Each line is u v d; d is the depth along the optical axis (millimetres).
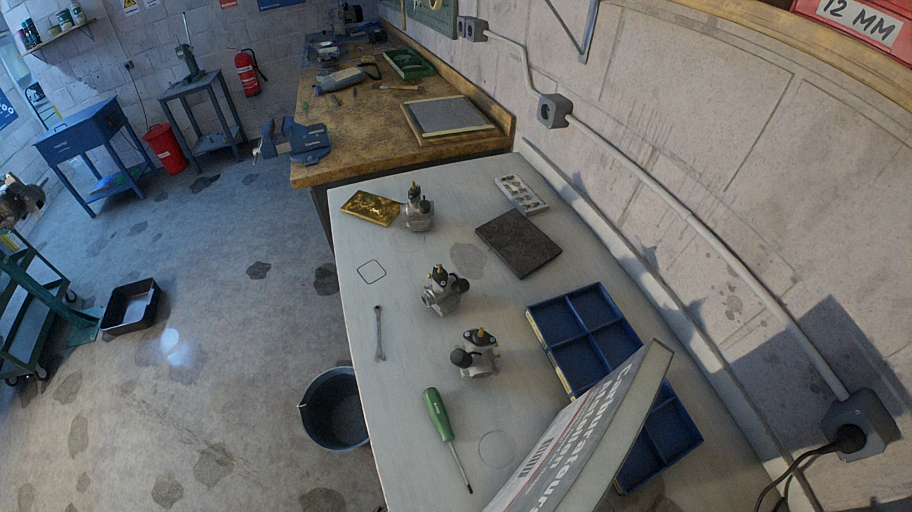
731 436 374
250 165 2573
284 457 1088
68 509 733
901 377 157
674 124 435
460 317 558
